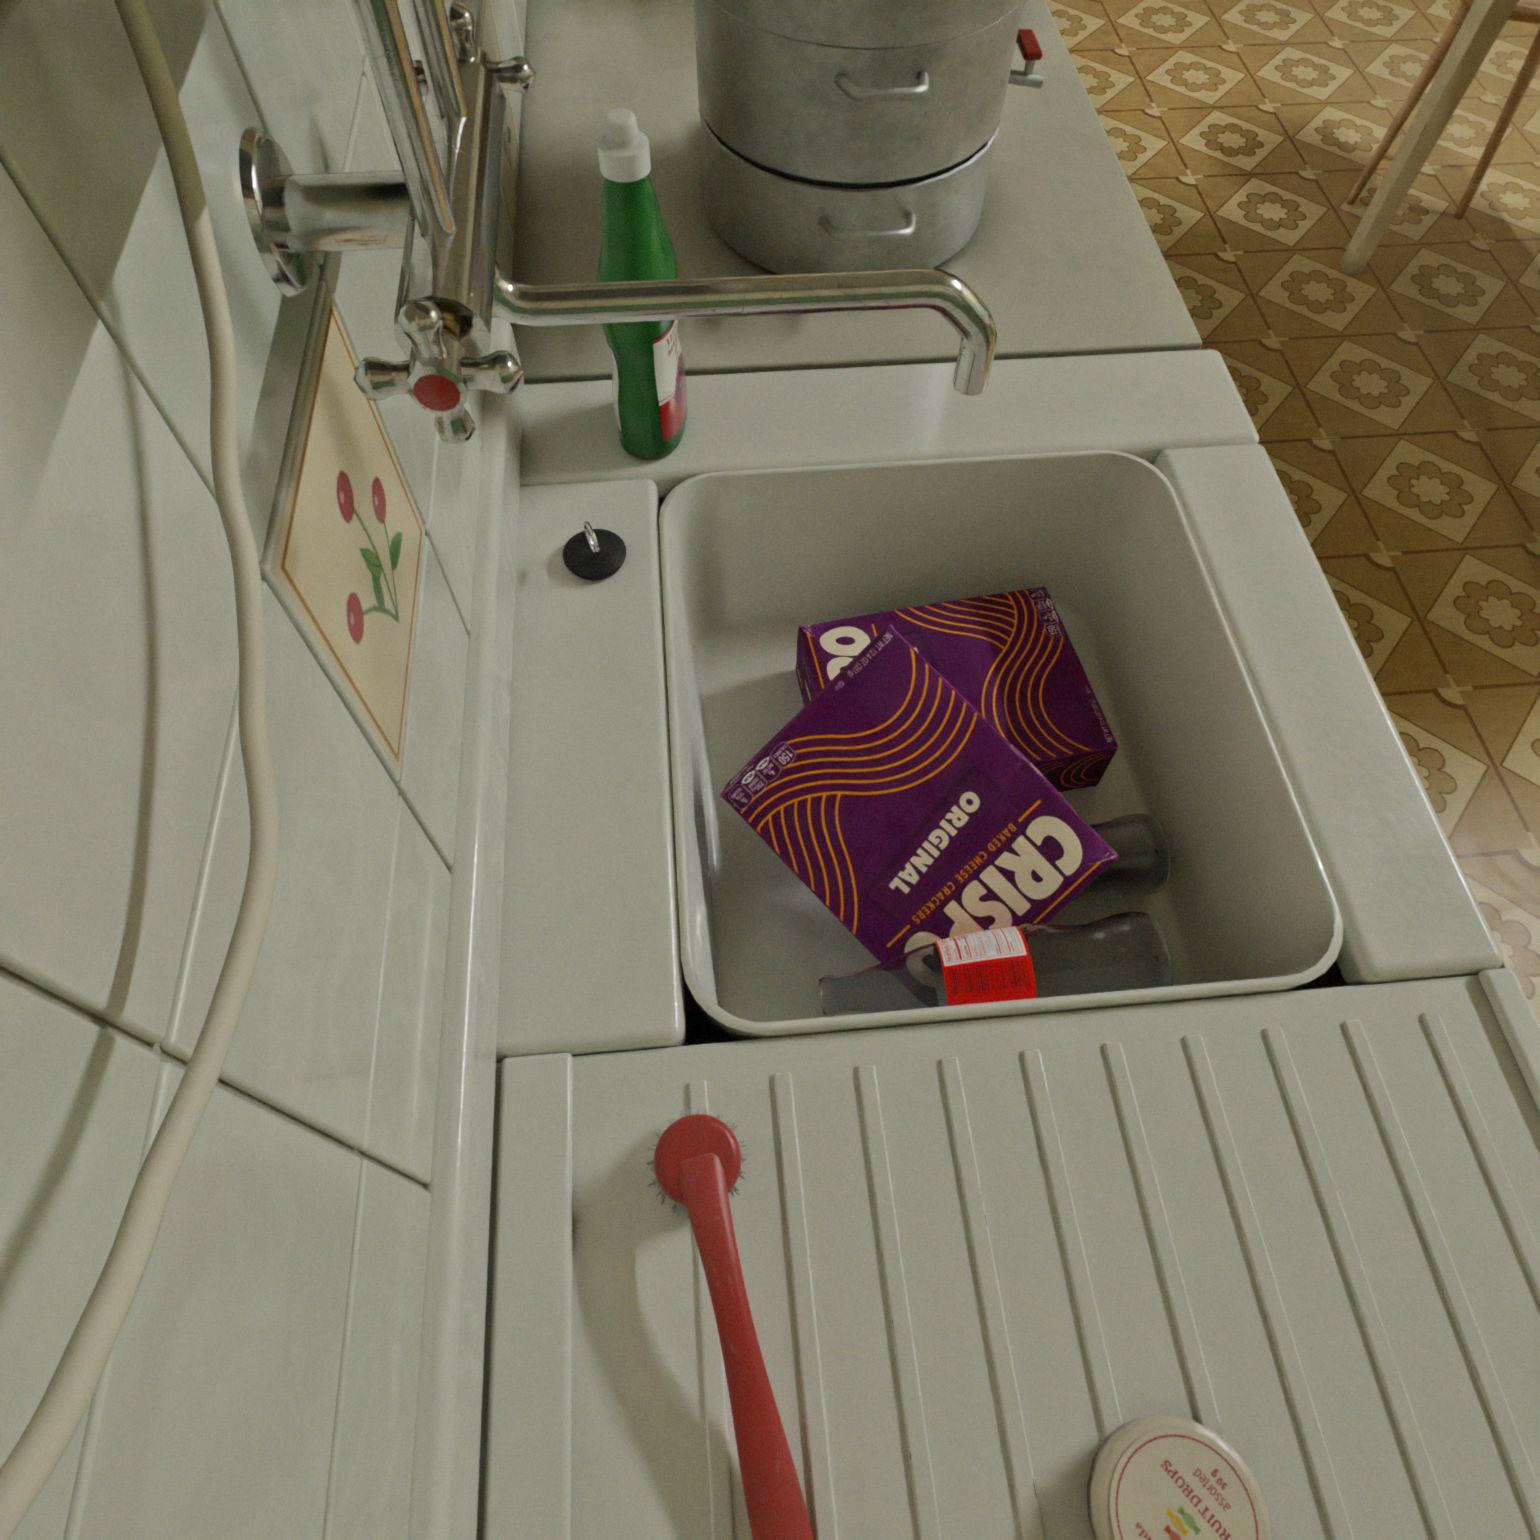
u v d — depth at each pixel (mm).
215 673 287
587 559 695
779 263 855
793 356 819
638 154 590
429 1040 466
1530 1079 542
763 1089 539
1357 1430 467
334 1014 356
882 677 659
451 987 495
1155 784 786
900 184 797
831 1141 527
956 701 659
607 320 396
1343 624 691
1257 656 676
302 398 369
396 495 476
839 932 749
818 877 671
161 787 255
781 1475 436
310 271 374
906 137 757
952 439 774
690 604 828
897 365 817
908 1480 455
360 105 467
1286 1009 565
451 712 548
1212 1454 439
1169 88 2661
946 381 807
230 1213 274
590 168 946
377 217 348
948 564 851
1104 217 919
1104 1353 479
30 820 205
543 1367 468
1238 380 2097
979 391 443
